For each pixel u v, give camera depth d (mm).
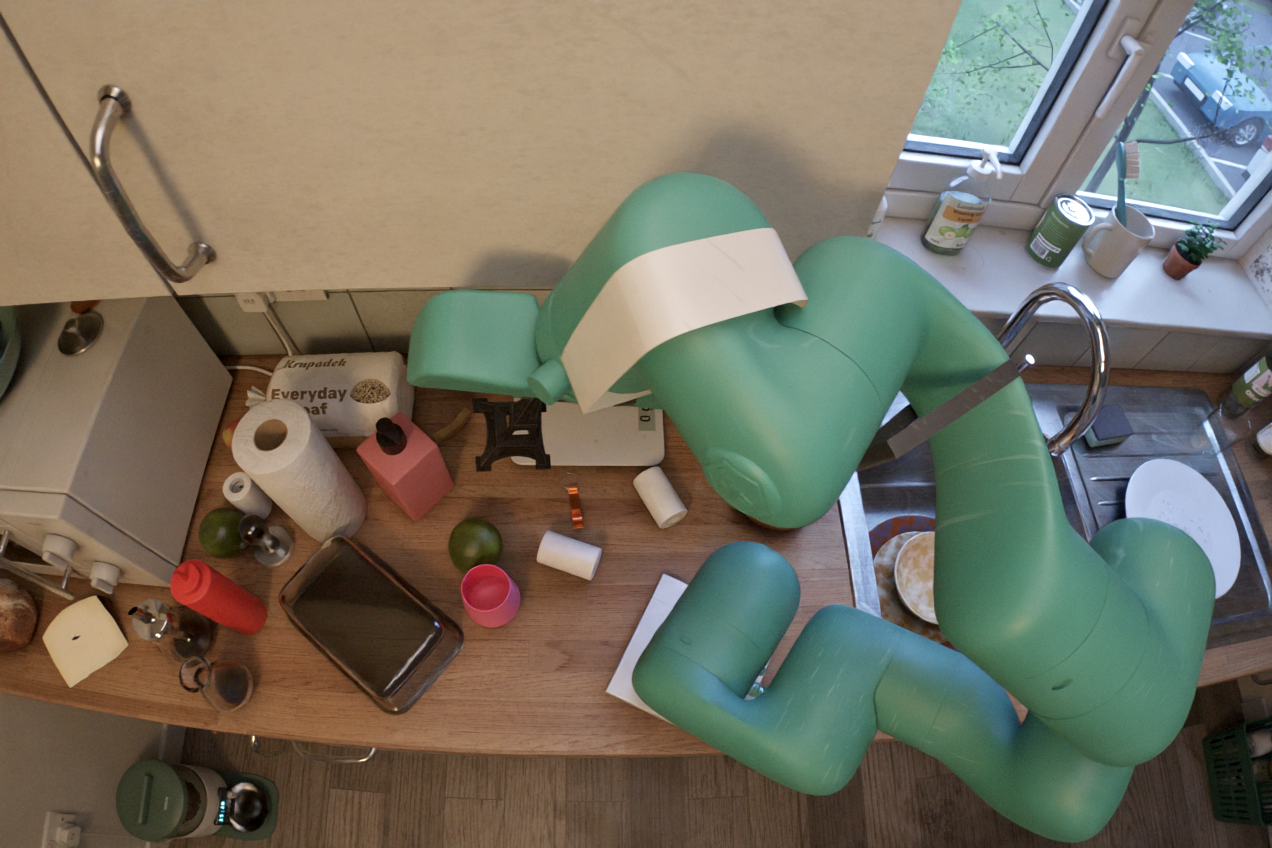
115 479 699
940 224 957
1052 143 897
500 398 1010
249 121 326
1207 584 298
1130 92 794
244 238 403
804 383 252
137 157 337
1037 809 359
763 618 534
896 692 462
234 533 817
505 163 365
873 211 397
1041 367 1088
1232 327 976
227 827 1382
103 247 397
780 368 252
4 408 659
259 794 1424
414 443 818
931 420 282
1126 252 952
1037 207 1010
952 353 299
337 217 393
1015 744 396
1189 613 288
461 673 799
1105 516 943
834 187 381
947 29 287
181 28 272
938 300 287
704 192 252
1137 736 271
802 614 855
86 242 391
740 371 247
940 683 452
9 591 729
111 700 738
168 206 372
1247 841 1368
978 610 283
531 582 866
